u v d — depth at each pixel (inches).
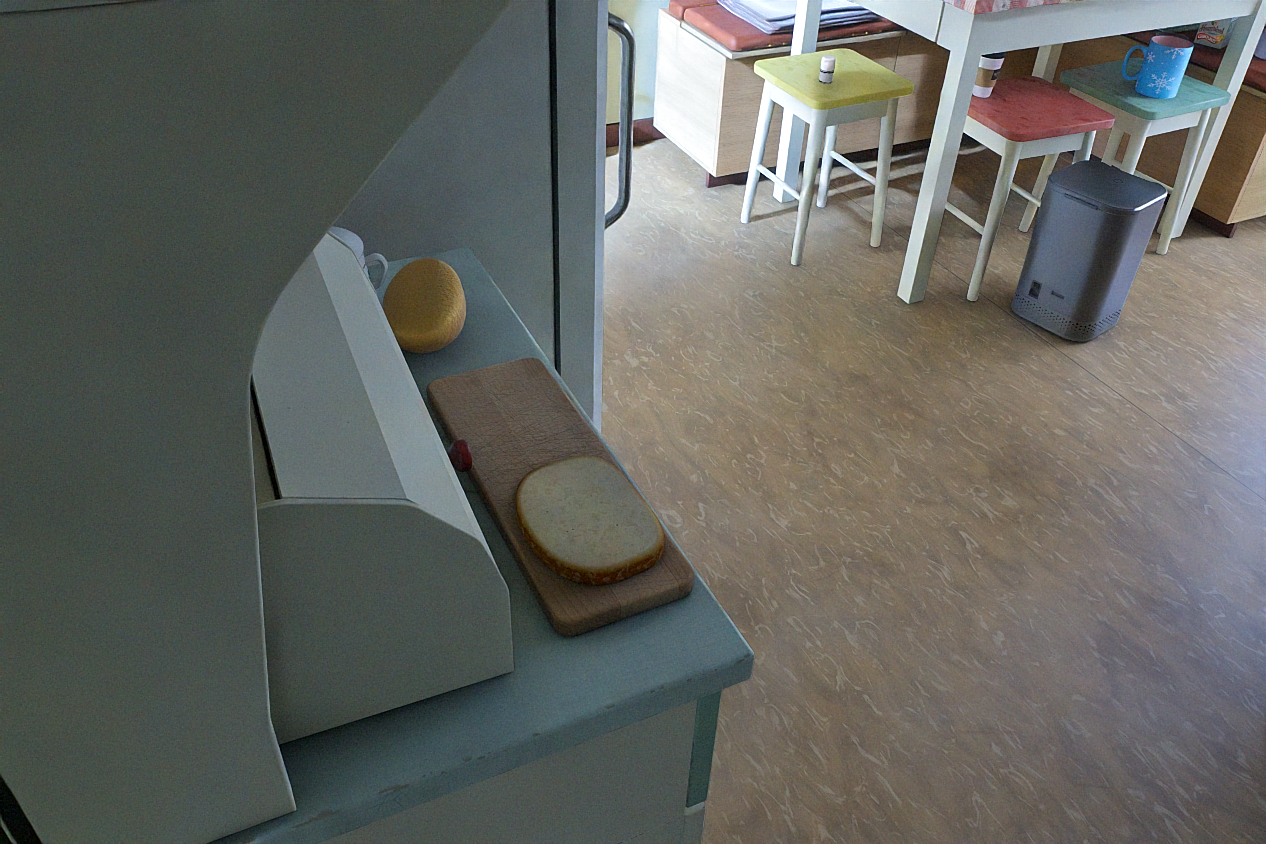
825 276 104.77
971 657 66.79
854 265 106.73
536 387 32.66
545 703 24.03
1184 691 65.17
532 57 40.71
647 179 121.29
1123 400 89.50
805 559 73.26
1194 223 116.65
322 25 12.98
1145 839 57.12
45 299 13.45
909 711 63.34
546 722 23.62
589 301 48.95
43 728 17.51
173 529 16.34
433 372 34.20
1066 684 65.31
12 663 16.48
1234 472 82.29
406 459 21.82
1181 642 68.31
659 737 26.24
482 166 42.47
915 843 56.52
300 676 21.69
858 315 99.11
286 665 21.34
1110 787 59.61
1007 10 85.75
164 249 13.74
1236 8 97.48
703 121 117.09
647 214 114.28
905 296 101.02
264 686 19.19
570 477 28.54
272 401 21.49
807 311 99.37
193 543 16.66
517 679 24.54
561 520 27.18
